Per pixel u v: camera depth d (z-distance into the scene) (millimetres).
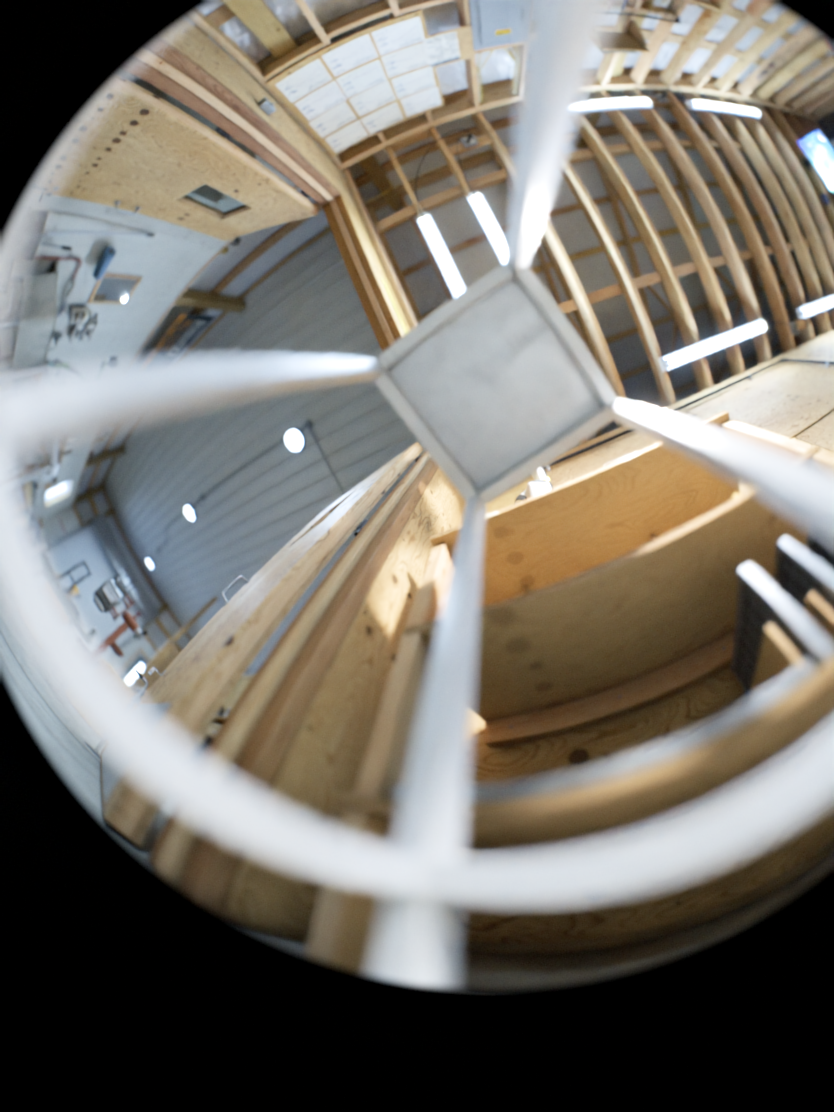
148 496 3974
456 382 635
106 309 1186
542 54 78
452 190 1990
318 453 3648
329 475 3718
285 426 3560
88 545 3059
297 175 1140
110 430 103
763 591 312
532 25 58
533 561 846
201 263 1815
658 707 491
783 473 183
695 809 224
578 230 3322
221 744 204
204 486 3836
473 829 190
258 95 559
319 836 60
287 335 3251
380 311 1759
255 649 434
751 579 342
